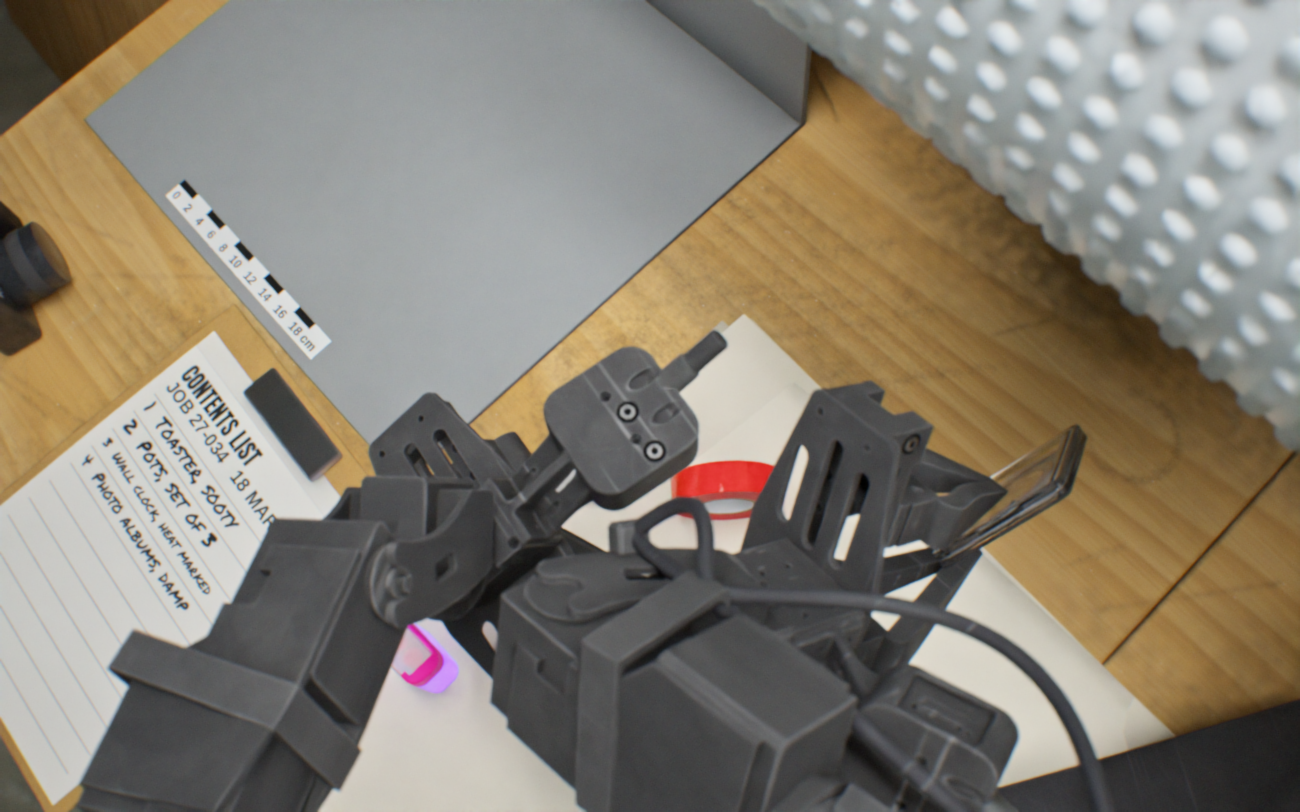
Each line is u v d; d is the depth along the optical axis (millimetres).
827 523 421
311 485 829
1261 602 743
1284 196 231
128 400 866
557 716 358
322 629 356
